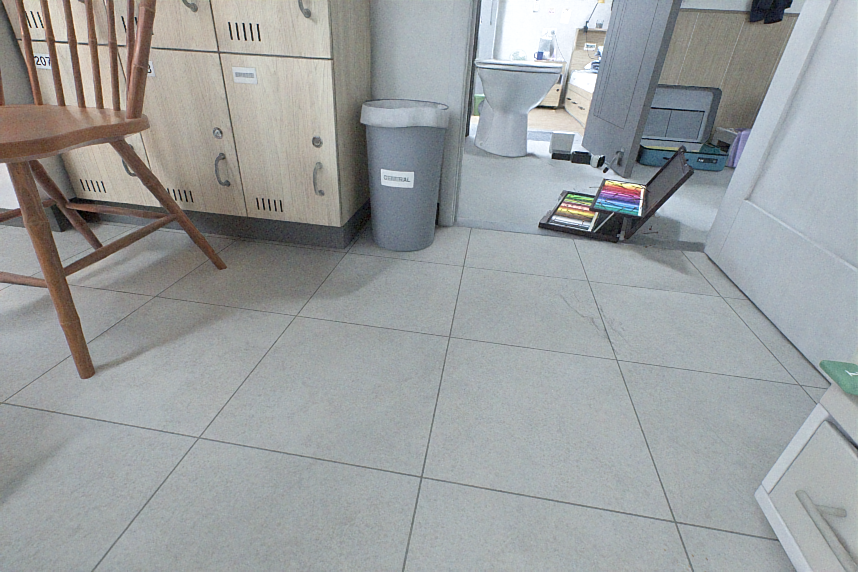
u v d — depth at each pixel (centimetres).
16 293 110.5
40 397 80.0
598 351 101.7
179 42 115.3
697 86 303.7
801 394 92.0
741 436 80.6
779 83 126.8
